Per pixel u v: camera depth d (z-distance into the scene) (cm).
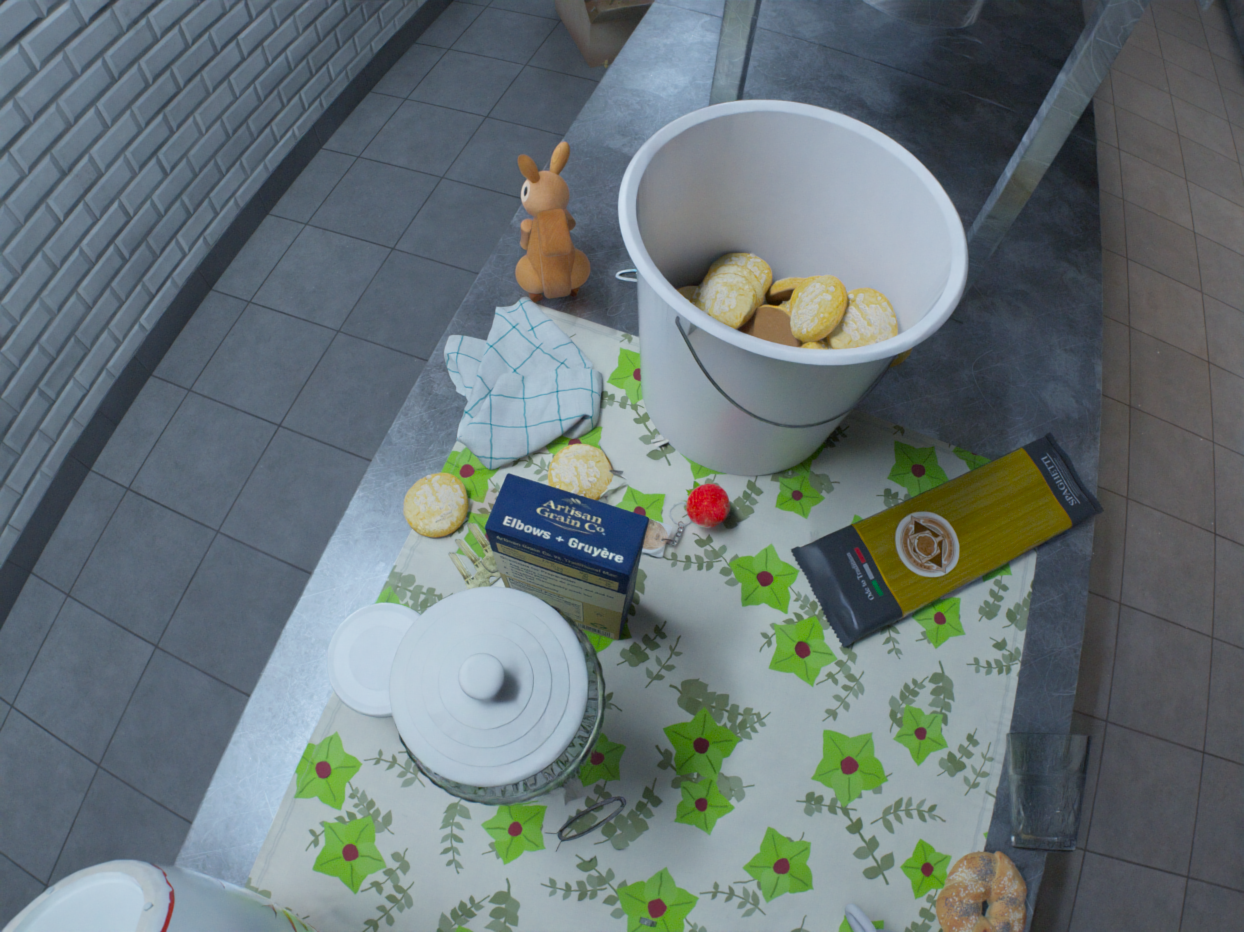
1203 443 184.3
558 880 58.8
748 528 72.7
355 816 60.1
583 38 231.6
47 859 129.7
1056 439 78.5
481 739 40.2
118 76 134.3
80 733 142.0
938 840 60.7
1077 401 80.8
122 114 140.1
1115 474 178.8
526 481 51.2
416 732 40.5
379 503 72.5
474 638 42.4
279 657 65.6
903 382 80.7
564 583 54.8
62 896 36.4
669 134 59.0
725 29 64.2
